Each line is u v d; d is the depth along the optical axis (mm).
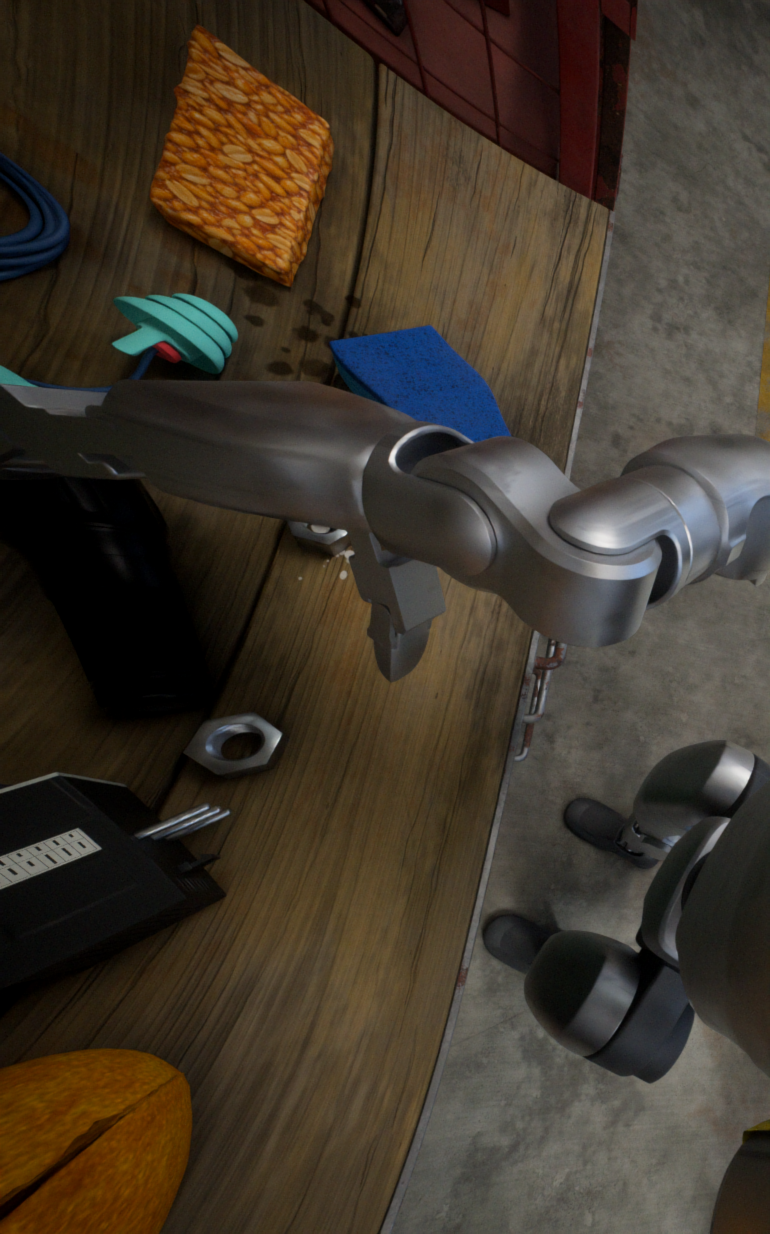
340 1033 375
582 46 631
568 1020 599
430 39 726
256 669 406
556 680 1369
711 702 1486
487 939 1181
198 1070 359
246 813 386
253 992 369
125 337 418
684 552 303
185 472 282
